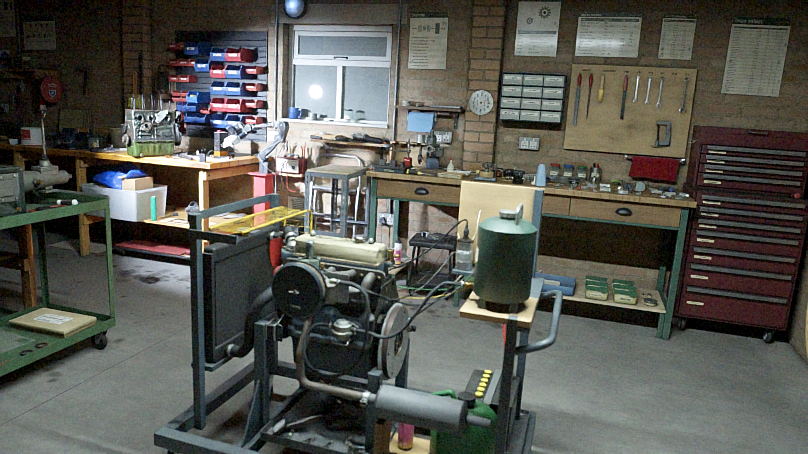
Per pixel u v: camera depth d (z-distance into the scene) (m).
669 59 3.906
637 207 3.563
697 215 3.589
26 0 5.530
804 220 3.407
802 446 2.479
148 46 5.135
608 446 2.423
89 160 4.677
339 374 1.819
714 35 3.797
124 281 4.191
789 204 3.388
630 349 3.464
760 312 3.570
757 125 3.811
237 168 4.627
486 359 3.223
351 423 2.086
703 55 3.838
